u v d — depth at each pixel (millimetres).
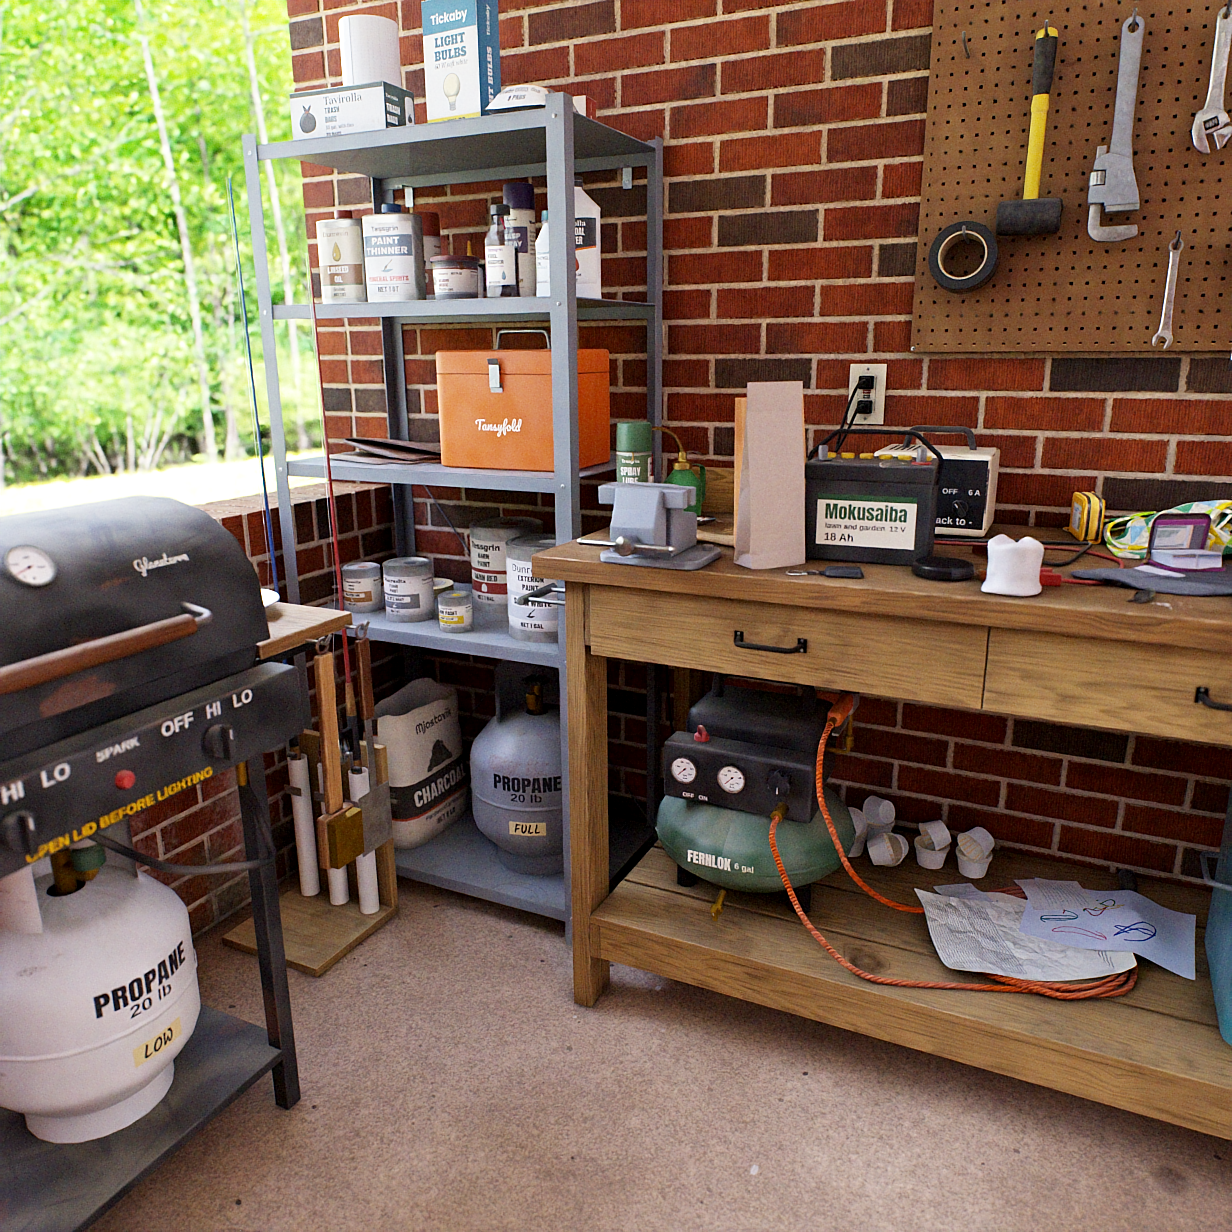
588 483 2231
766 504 1481
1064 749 1910
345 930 2059
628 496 1465
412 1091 1637
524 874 2159
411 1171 1478
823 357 1934
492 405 1883
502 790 2063
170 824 1977
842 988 1593
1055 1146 1516
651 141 1974
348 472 1993
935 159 1742
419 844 2279
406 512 2472
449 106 1812
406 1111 1595
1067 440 1777
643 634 1574
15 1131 1407
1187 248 1611
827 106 1817
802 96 1832
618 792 2402
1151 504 1742
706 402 2058
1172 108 1575
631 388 2129
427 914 2151
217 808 2083
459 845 2287
